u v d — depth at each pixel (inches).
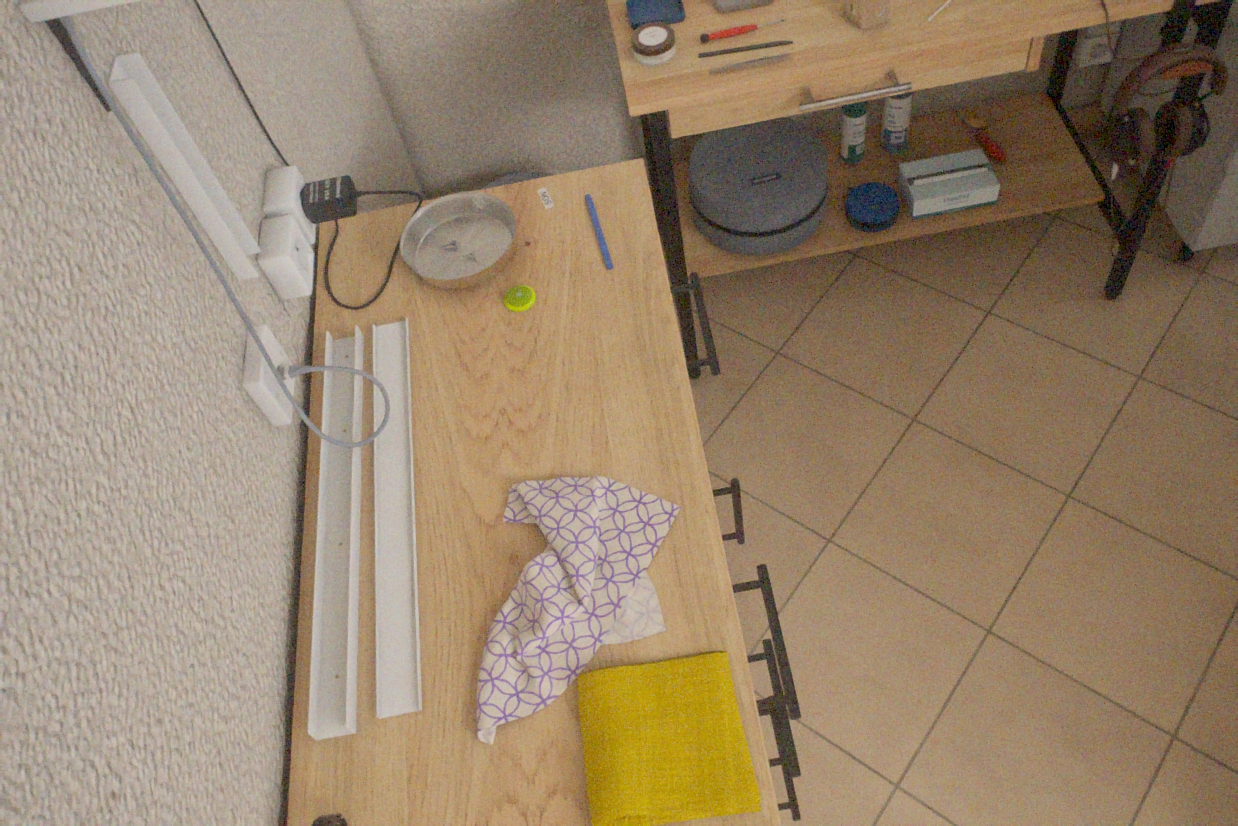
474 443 46.57
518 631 41.00
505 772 38.15
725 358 84.27
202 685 34.67
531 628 40.48
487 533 43.89
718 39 61.01
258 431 43.40
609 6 64.18
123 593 30.96
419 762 38.77
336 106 65.53
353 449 46.17
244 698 37.55
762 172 78.62
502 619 41.18
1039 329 81.91
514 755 38.46
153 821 30.29
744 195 77.51
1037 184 80.97
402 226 55.02
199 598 35.59
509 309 50.74
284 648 41.89
